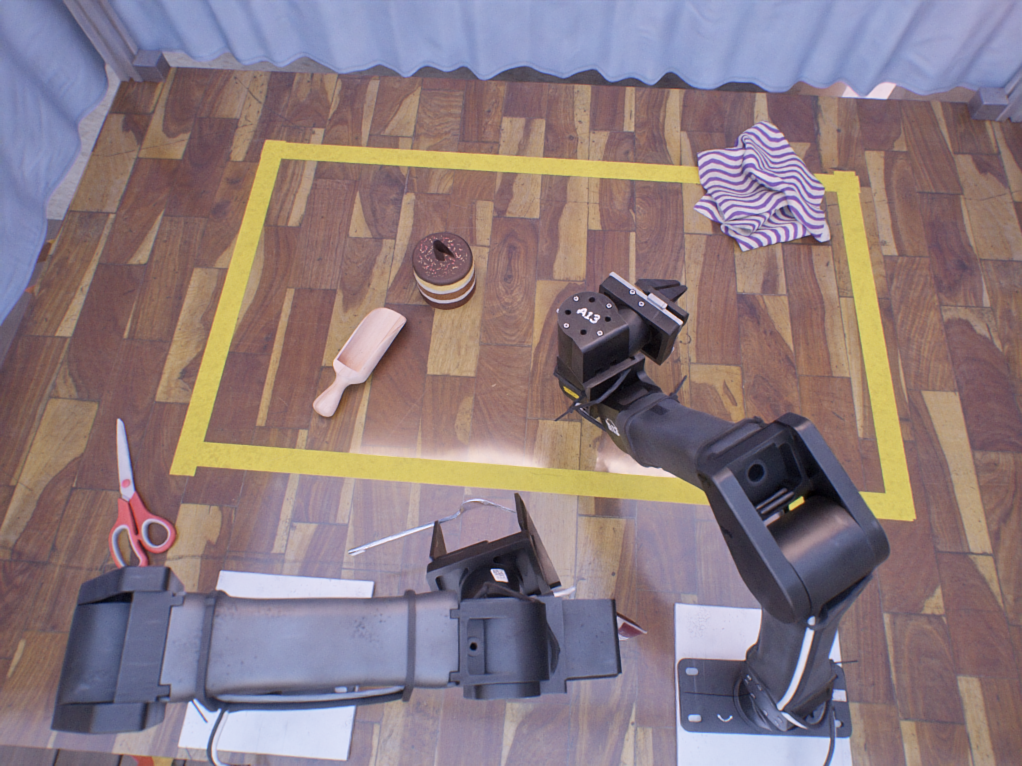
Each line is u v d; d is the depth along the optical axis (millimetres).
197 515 867
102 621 423
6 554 849
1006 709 771
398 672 420
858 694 778
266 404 927
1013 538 848
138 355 959
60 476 889
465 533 855
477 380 939
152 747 762
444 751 758
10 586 833
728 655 788
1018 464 886
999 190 1063
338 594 819
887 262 1012
